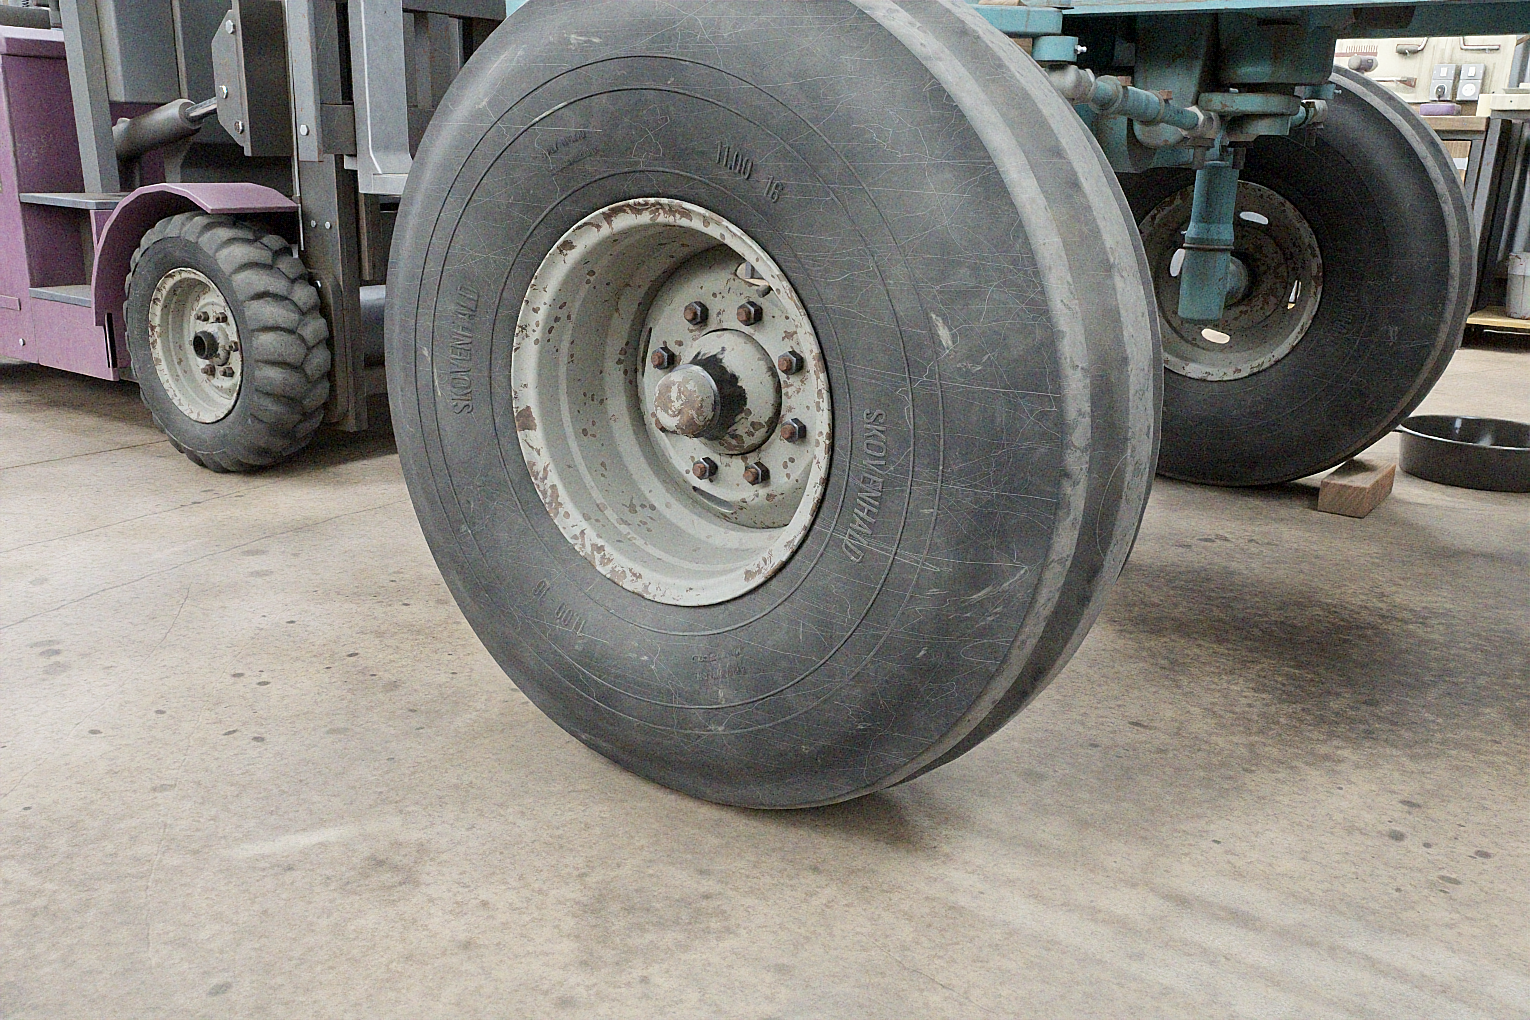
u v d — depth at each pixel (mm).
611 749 1642
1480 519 2980
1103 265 1257
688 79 1325
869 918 1386
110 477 2989
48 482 2933
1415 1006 1275
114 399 3807
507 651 1688
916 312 1233
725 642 1471
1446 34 2175
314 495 2894
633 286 1624
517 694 1907
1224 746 1811
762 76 1278
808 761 1446
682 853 1500
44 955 1291
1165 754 1781
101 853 1470
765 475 1570
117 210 2962
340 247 2935
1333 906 1437
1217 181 2876
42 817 1542
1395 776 1741
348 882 1425
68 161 3324
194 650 2033
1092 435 1270
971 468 1241
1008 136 1214
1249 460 3083
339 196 2909
